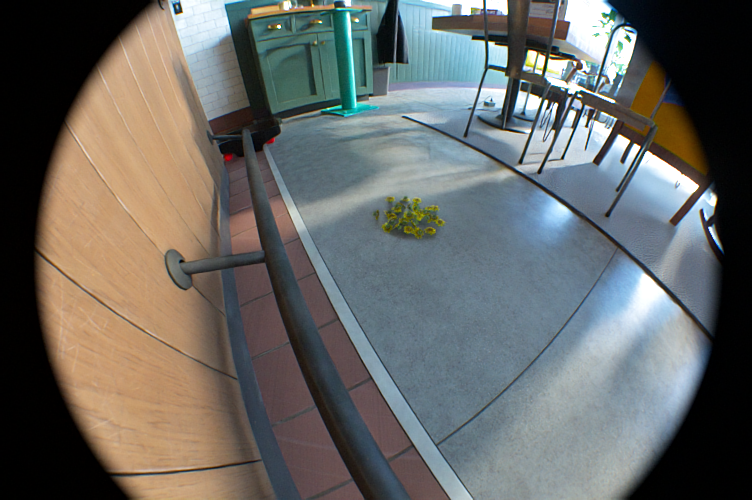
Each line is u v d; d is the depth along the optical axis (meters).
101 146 0.151
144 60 0.258
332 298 0.554
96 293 0.120
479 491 0.273
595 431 0.298
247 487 0.181
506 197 0.825
